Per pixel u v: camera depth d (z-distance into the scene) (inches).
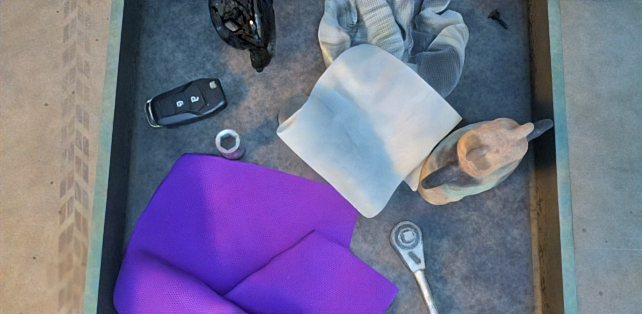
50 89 57.06
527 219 23.52
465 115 24.29
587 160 56.16
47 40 57.98
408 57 24.48
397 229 22.89
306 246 22.75
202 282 22.57
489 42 24.89
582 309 53.60
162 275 21.50
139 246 22.38
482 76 24.61
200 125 24.14
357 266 22.96
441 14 25.11
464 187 20.52
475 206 23.60
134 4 23.97
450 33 23.56
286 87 24.46
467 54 24.78
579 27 58.64
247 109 24.27
